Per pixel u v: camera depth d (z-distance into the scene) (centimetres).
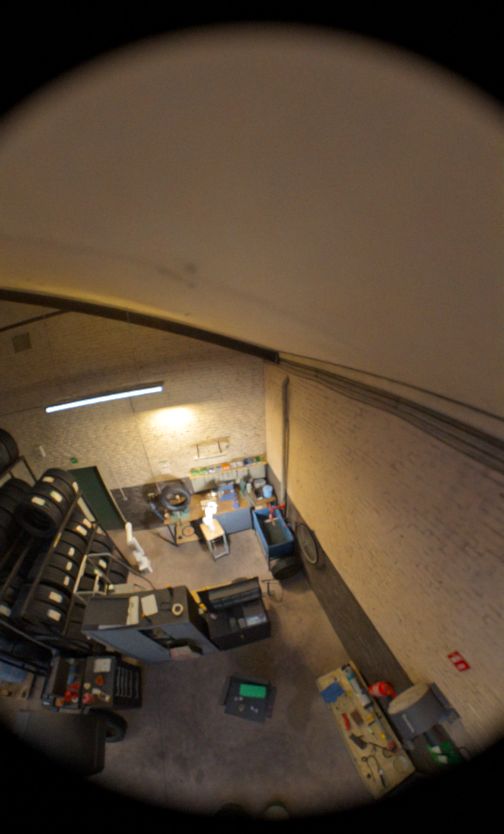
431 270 16.0
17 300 165.2
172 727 123.6
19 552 168.4
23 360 246.0
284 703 159.0
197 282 53.8
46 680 103.0
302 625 264.4
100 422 335.0
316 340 94.7
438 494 104.1
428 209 9.4
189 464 424.7
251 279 41.1
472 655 62.4
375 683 134.8
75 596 175.6
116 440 357.2
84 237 28.5
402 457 131.6
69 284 92.1
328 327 62.7
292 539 348.3
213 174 12.5
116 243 31.5
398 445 134.0
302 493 313.4
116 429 349.9
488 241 8.7
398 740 90.8
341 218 14.7
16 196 12.5
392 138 5.7
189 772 78.3
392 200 10.3
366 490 172.7
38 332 242.0
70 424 315.5
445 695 68.1
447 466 97.9
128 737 101.0
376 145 6.5
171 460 408.5
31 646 115.6
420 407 110.7
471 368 36.0
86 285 88.8
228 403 402.1
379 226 13.7
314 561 277.1
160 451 394.1
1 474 172.8
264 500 436.5
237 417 418.9
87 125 6.2
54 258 42.1
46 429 300.4
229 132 8.0
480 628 63.7
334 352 111.9
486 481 75.1
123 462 376.7
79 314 259.4
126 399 337.6
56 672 96.6
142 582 329.7
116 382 321.6
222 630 198.5
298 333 92.7
